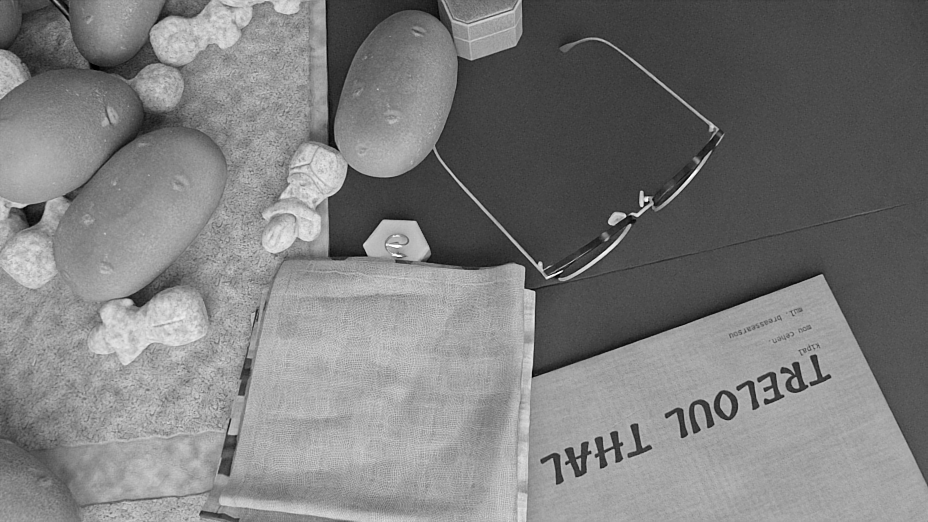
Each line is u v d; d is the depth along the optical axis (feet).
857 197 1.701
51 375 1.450
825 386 1.493
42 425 1.406
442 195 1.674
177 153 1.447
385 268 1.536
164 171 1.429
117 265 1.405
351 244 1.617
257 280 1.557
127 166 1.421
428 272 1.539
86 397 1.435
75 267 1.393
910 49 1.894
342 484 1.335
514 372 1.398
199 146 1.480
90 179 1.456
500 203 1.669
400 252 1.552
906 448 1.441
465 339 1.470
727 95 1.811
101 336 1.430
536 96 1.793
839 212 1.683
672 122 1.773
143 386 1.450
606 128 1.760
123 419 1.419
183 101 1.744
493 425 1.354
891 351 1.544
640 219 1.662
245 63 1.795
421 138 1.553
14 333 1.485
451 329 1.482
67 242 1.394
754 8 1.932
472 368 1.439
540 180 1.697
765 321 1.551
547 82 1.811
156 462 1.387
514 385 1.383
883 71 1.859
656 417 1.460
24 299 1.518
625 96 1.800
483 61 1.833
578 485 1.400
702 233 1.651
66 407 1.424
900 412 1.488
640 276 1.604
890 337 1.558
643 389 1.484
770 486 1.406
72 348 1.477
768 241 1.647
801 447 1.439
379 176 1.571
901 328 1.567
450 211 1.657
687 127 1.768
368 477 1.349
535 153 1.726
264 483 1.322
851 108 1.807
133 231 1.404
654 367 1.504
